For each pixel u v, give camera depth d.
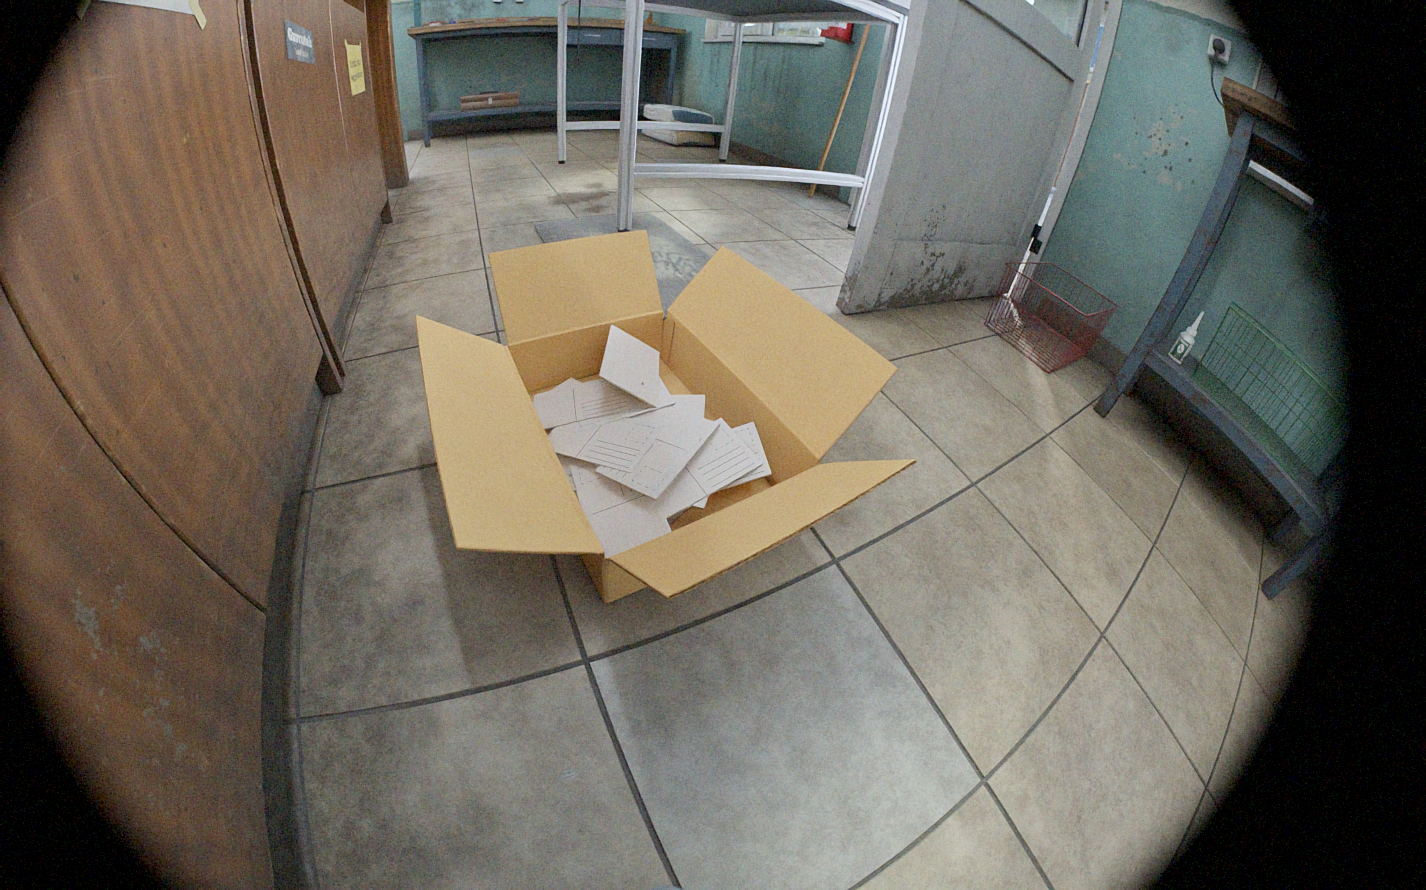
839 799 0.315
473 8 2.525
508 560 0.507
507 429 0.476
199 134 0.278
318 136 0.651
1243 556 0.465
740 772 0.342
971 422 0.766
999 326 1.117
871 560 0.534
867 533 0.568
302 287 0.573
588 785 0.326
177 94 0.227
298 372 0.533
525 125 3.305
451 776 0.313
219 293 0.340
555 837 0.284
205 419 0.297
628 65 0.997
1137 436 0.773
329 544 0.484
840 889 0.245
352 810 0.264
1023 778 0.297
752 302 0.652
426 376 0.455
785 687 0.410
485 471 0.397
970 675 0.405
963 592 0.493
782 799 0.320
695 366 0.728
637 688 0.406
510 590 0.478
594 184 1.805
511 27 2.354
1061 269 1.090
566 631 0.447
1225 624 0.366
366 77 1.015
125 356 0.195
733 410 0.661
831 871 0.260
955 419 0.770
